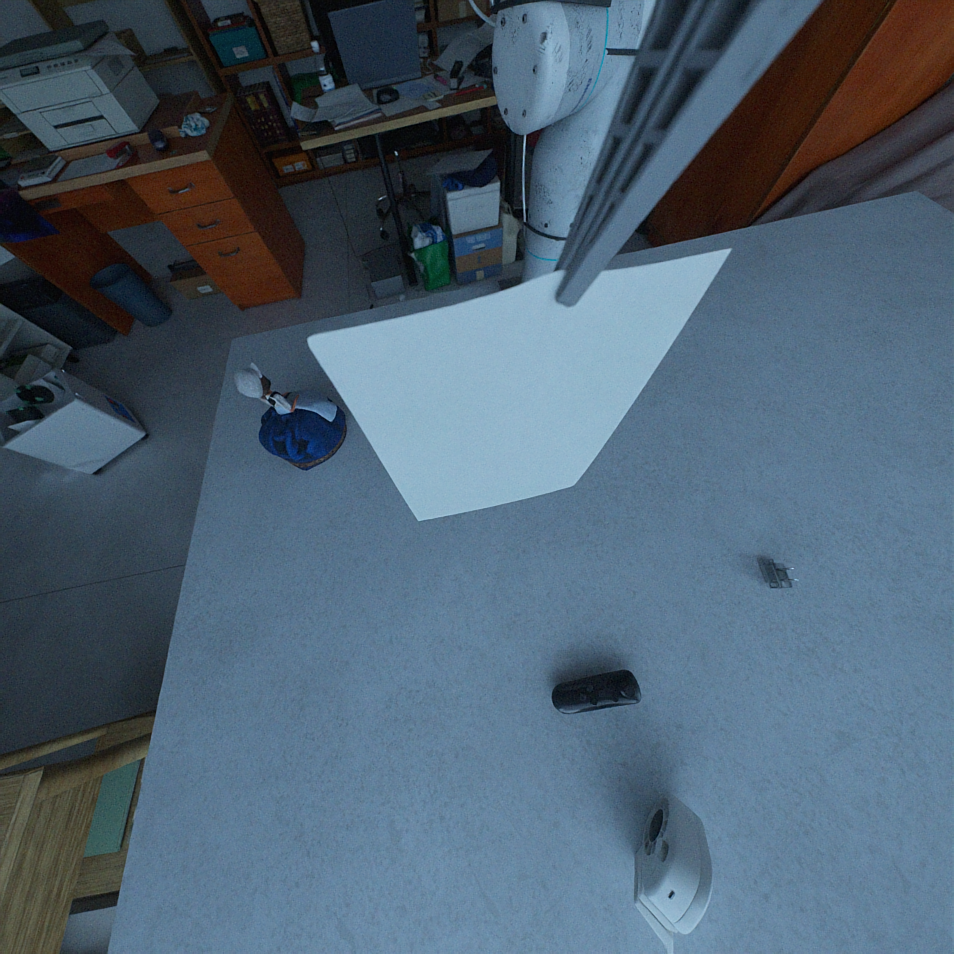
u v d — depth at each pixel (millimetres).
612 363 193
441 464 251
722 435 554
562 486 386
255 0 1934
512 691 426
